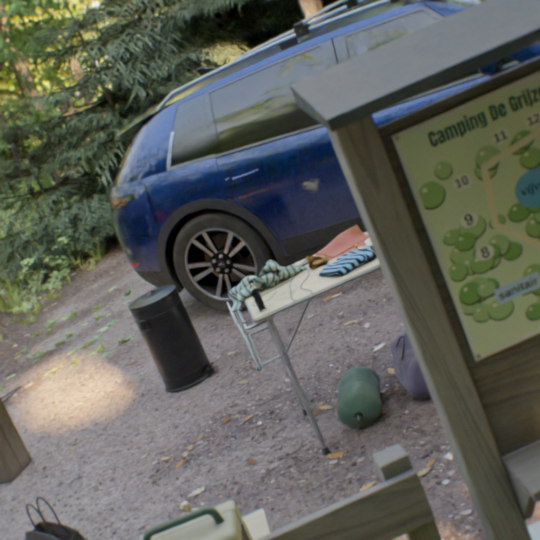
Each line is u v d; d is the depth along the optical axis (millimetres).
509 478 1782
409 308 1684
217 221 6433
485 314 1720
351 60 1651
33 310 9383
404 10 5734
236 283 6794
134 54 10562
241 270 6671
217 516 2097
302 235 6242
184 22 10457
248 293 4281
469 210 1676
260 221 6295
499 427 1777
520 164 1672
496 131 1654
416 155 1644
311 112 1552
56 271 10448
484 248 1695
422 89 1455
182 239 6581
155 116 6581
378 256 1705
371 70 1568
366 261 4059
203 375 5682
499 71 5415
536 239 1704
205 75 6383
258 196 6237
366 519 1810
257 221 6302
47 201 10837
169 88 10110
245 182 6239
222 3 10186
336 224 6129
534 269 1715
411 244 1661
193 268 6691
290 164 6087
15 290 9916
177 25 10277
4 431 5411
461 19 1630
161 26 10089
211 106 6315
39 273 10023
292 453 4297
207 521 2135
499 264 1704
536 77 1644
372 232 1660
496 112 1647
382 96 1449
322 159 5995
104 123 10833
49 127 10674
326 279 4080
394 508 1813
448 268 1693
